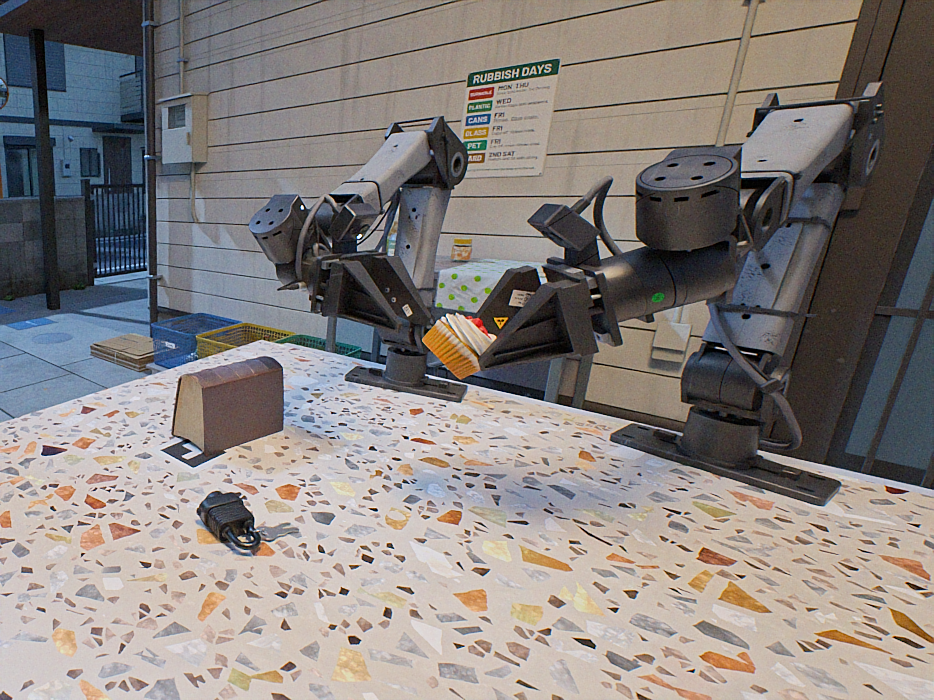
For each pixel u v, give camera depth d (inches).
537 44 77.39
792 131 21.69
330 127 103.79
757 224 19.01
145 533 22.40
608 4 70.99
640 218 18.64
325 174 106.35
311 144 107.51
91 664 16.28
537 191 80.50
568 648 16.40
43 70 184.12
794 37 59.97
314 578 19.59
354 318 24.89
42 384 125.94
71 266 245.52
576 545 20.99
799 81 60.24
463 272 73.17
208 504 22.45
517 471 26.42
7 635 17.42
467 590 18.83
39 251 233.64
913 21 54.43
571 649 16.37
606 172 74.13
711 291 18.51
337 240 26.03
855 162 22.48
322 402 35.40
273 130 113.68
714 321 24.90
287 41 107.51
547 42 76.49
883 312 58.88
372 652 16.44
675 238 17.94
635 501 23.73
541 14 76.45
